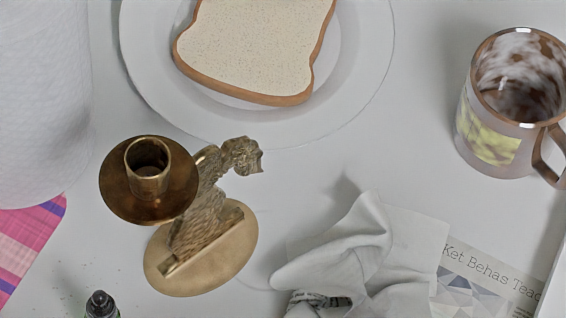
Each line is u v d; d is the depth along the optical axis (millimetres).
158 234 1163
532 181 1207
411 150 1212
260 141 1190
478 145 1171
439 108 1229
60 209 1174
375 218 1130
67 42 1016
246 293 1157
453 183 1202
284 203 1188
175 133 1208
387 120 1222
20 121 1056
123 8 1231
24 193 1151
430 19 1262
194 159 1021
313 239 1174
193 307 1150
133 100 1218
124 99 1218
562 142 1129
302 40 1225
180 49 1216
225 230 1162
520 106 1226
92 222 1174
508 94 1230
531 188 1204
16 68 996
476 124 1151
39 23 977
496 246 1183
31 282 1152
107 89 1220
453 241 1182
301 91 1207
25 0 983
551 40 1151
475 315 1159
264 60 1216
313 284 1135
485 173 1200
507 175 1195
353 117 1201
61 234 1168
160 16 1237
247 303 1153
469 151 1189
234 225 1166
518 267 1176
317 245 1171
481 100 1126
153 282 1151
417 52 1248
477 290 1167
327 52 1238
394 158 1209
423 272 1169
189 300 1152
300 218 1184
